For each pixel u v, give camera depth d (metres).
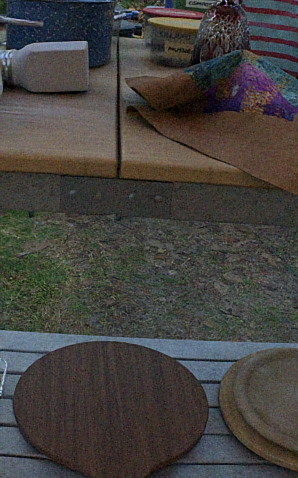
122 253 2.154
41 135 0.509
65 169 0.472
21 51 0.622
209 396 1.056
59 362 1.074
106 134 0.526
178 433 0.942
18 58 0.620
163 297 1.920
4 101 0.597
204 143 0.522
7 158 0.466
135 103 0.628
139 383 1.043
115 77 0.733
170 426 0.955
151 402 1.002
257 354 1.145
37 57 0.613
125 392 1.019
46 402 0.978
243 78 0.537
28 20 0.708
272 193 0.510
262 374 1.081
